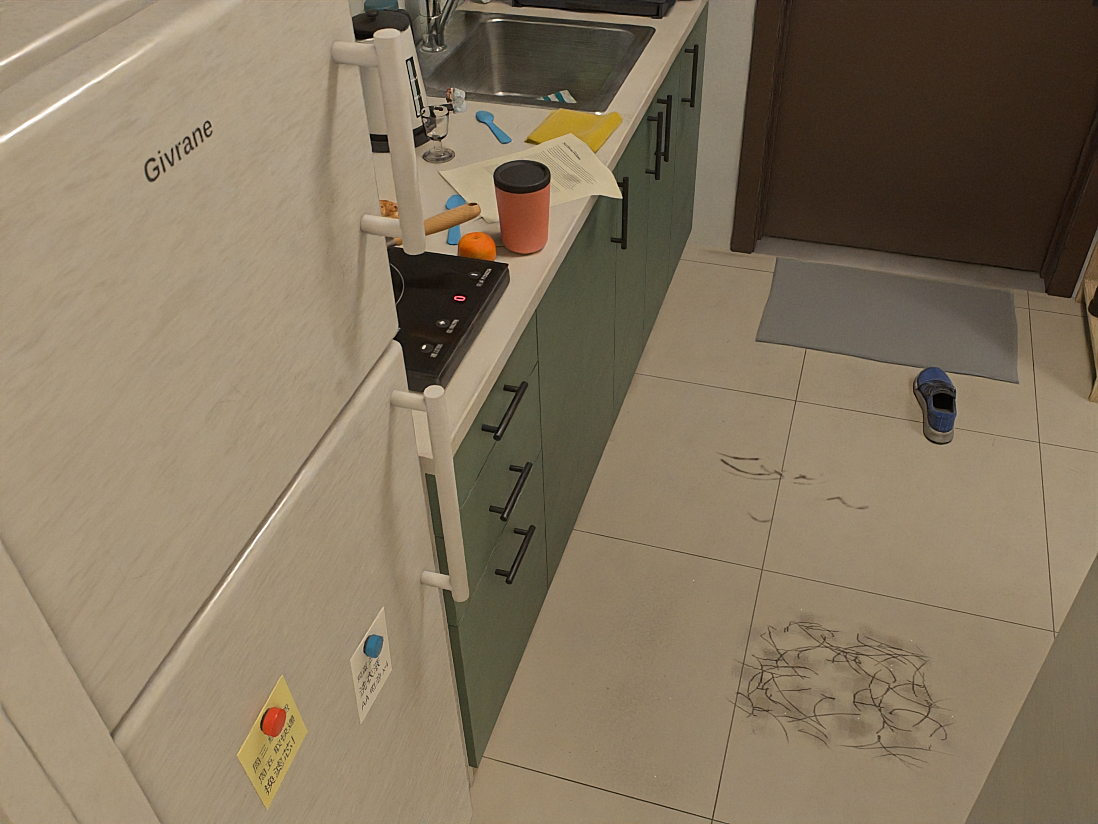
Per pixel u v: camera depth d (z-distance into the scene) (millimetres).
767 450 2515
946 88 2816
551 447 1905
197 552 783
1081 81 2702
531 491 1818
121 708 724
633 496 2405
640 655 2061
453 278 1513
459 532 1209
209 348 750
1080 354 2778
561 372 1876
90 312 622
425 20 2259
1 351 560
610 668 2039
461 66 2362
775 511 2357
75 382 620
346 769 1158
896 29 2758
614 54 2423
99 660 691
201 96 689
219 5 694
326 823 1130
